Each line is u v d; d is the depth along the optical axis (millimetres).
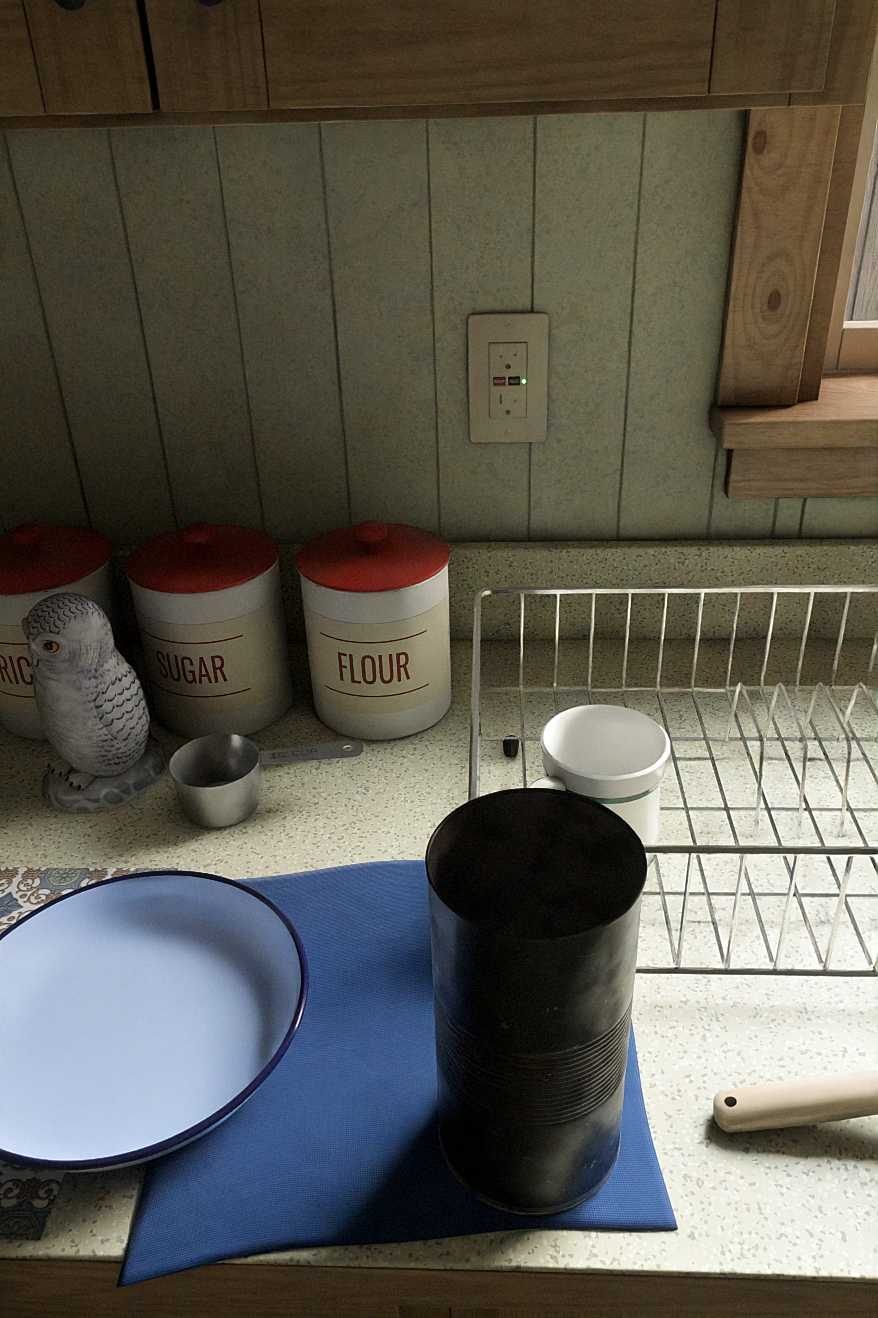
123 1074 629
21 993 682
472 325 912
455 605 1036
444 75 520
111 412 973
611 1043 503
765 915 726
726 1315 540
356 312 916
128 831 822
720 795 838
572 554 1002
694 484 984
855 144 833
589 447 970
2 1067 637
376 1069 629
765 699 917
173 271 906
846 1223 543
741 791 841
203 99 530
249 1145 589
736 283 873
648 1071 623
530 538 1020
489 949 457
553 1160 527
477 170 854
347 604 849
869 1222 543
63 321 932
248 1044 644
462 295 905
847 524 997
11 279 915
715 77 516
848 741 747
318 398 957
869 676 921
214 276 906
